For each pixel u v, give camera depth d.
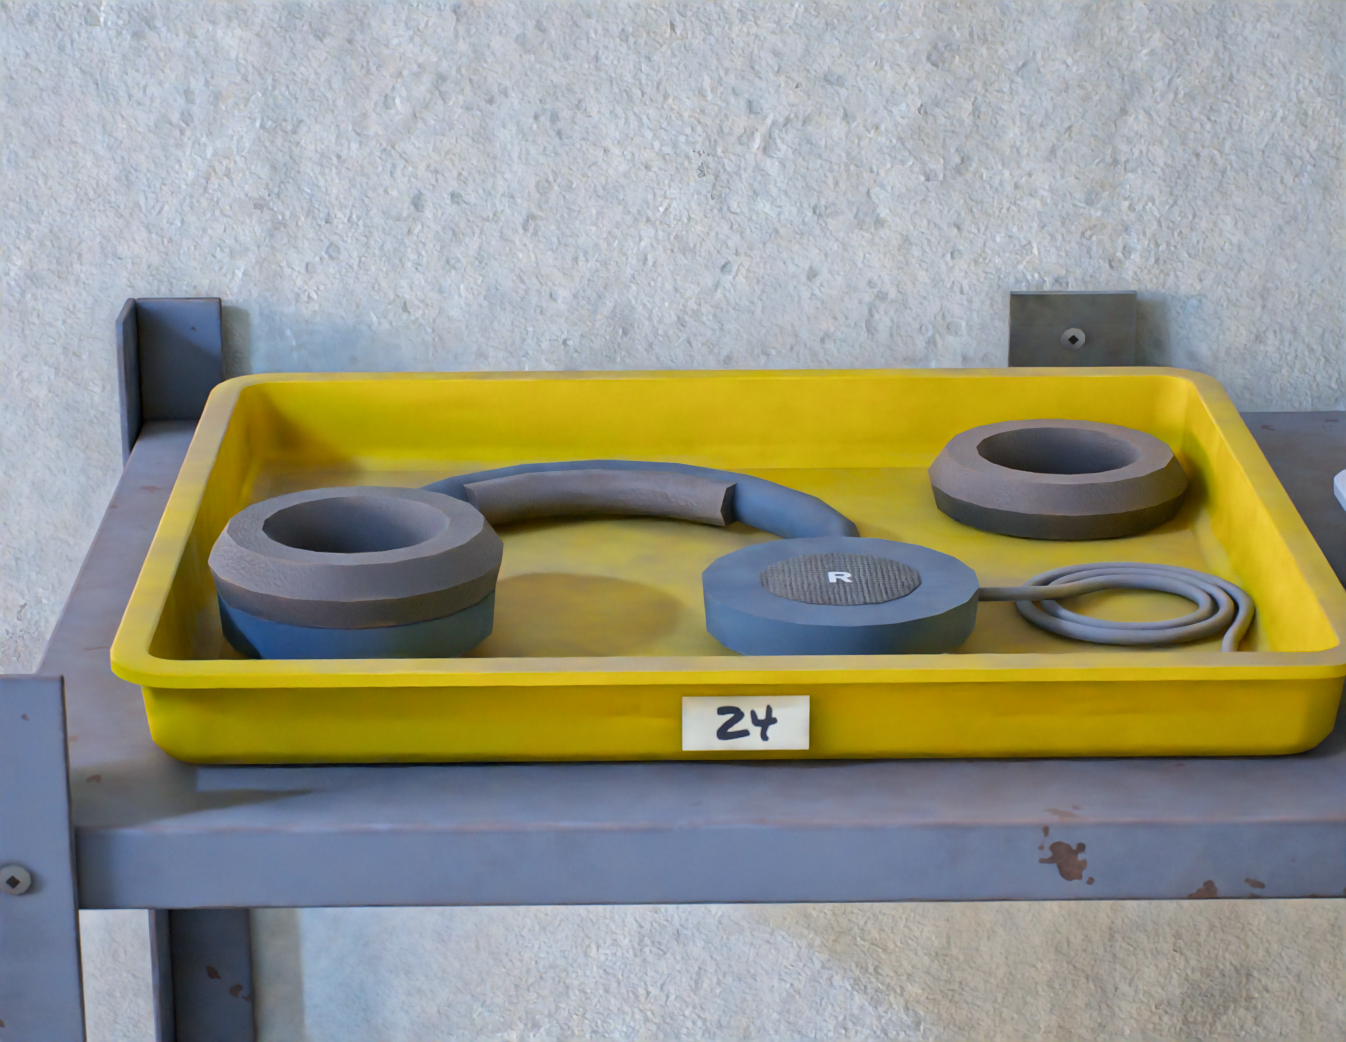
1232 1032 1.223
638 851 0.821
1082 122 1.118
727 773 0.848
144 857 0.820
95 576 0.987
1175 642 0.921
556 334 1.138
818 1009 1.218
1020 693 0.843
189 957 1.200
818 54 1.109
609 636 0.931
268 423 1.073
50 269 1.128
